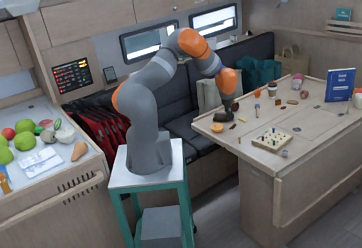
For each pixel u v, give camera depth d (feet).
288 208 5.788
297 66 9.648
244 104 7.469
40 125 6.442
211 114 7.265
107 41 8.936
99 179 5.152
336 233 6.837
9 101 7.664
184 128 8.551
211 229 7.381
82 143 5.333
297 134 6.113
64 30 6.880
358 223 6.983
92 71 7.623
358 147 6.608
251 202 6.465
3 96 7.858
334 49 9.008
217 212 7.810
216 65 5.703
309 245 6.672
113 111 6.787
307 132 6.126
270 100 7.466
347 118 6.362
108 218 5.818
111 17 7.363
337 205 7.497
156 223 6.374
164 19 9.710
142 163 5.251
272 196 5.807
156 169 5.308
